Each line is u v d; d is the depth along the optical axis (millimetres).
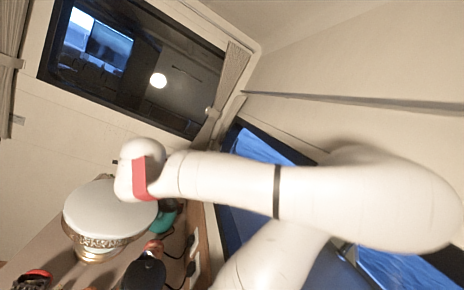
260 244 229
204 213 804
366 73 331
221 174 194
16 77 783
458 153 190
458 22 235
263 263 214
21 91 803
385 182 134
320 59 477
